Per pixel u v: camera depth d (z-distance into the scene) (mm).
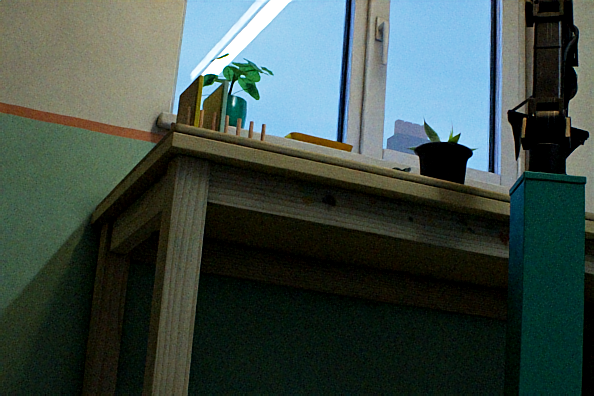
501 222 1957
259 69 2523
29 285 2172
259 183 1780
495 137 2964
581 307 1556
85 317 2204
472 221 1932
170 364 1636
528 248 1579
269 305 2375
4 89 2248
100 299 2138
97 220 2205
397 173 1849
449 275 2437
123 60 2374
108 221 2184
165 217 1723
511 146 2940
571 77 2053
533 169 1653
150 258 2227
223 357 2304
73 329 2187
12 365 2118
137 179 1890
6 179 2205
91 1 2376
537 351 1535
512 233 1665
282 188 1795
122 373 2207
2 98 2241
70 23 2344
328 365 2397
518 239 1619
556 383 1522
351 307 2455
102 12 2381
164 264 1674
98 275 2172
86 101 2317
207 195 1728
